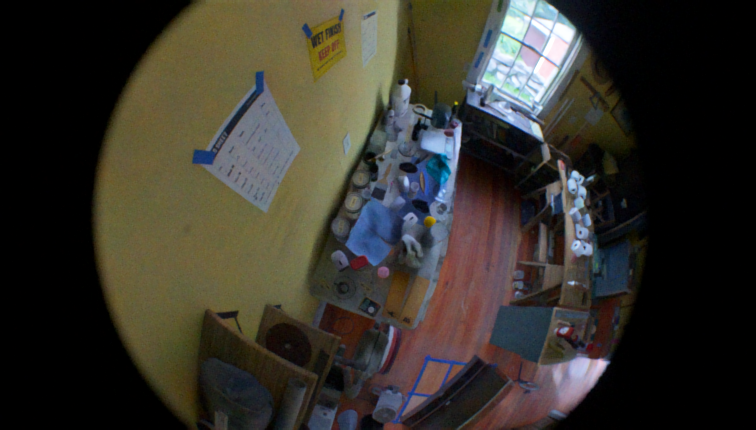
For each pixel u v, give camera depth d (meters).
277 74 0.338
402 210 1.134
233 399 0.173
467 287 1.678
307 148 0.621
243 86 0.269
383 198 1.146
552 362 0.701
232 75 0.230
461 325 1.561
